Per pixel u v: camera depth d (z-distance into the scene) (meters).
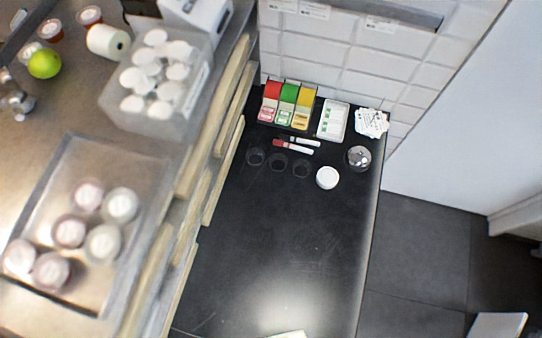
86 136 0.561
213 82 0.636
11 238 0.479
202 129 0.684
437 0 0.648
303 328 0.780
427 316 1.601
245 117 1.041
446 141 1.279
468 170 1.428
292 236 0.878
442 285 1.665
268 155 0.982
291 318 0.791
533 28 0.718
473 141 1.223
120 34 0.624
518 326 1.225
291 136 0.994
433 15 0.672
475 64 0.752
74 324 0.449
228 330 0.779
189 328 0.781
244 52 0.803
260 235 0.879
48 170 0.535
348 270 0.839
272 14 0.818
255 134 1.014
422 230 1.796
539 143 1.101
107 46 0.609
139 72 0.537
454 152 1.332
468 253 1.734
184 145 0.576
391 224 1.813
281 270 0.840
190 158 0.655
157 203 0.531
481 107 1.040
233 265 0.846
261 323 0.786
